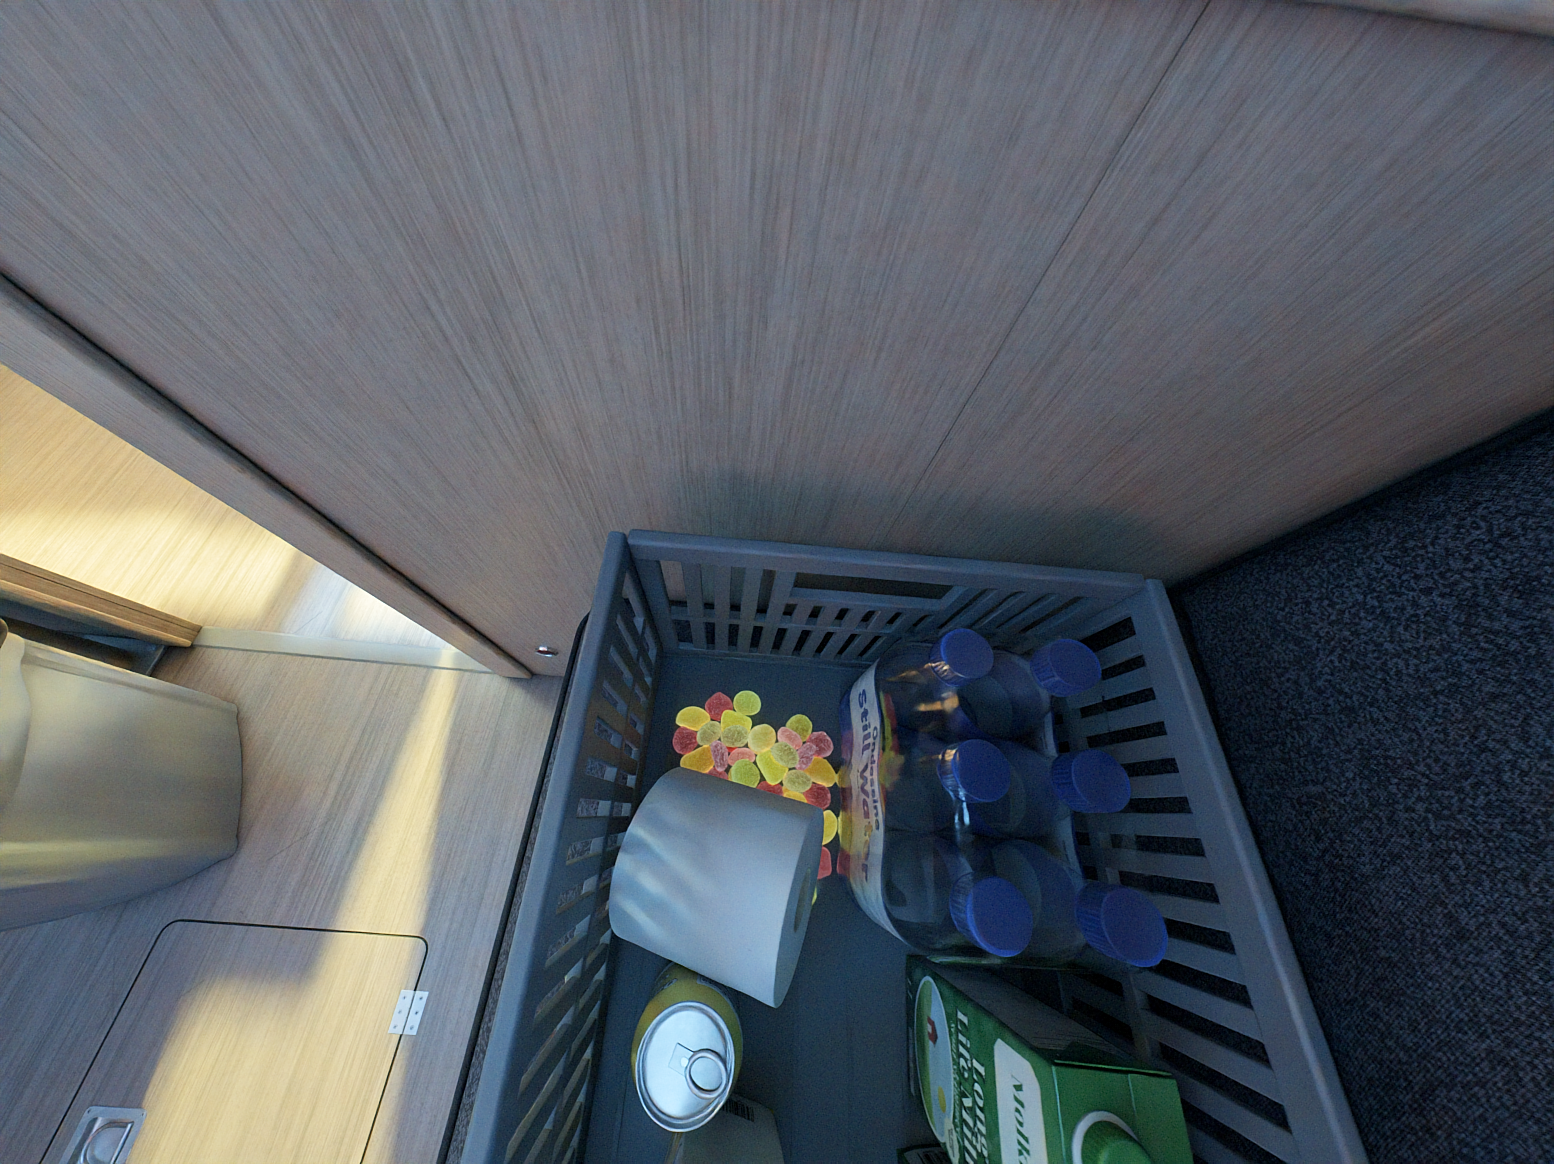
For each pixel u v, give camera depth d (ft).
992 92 0.506
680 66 0.506
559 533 1.412
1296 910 0.991
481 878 2.549
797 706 1.543
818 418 0.933
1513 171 0.531
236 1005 2.258
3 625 1.847
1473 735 0.781
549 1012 0.741
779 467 1.072
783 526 1.288
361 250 0.705
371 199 0.643
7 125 0.598
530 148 0.579
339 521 1.446
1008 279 0.674
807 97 0.520
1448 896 0.785
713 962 0.925
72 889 1.935
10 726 1.787
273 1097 2.134
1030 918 0.724
